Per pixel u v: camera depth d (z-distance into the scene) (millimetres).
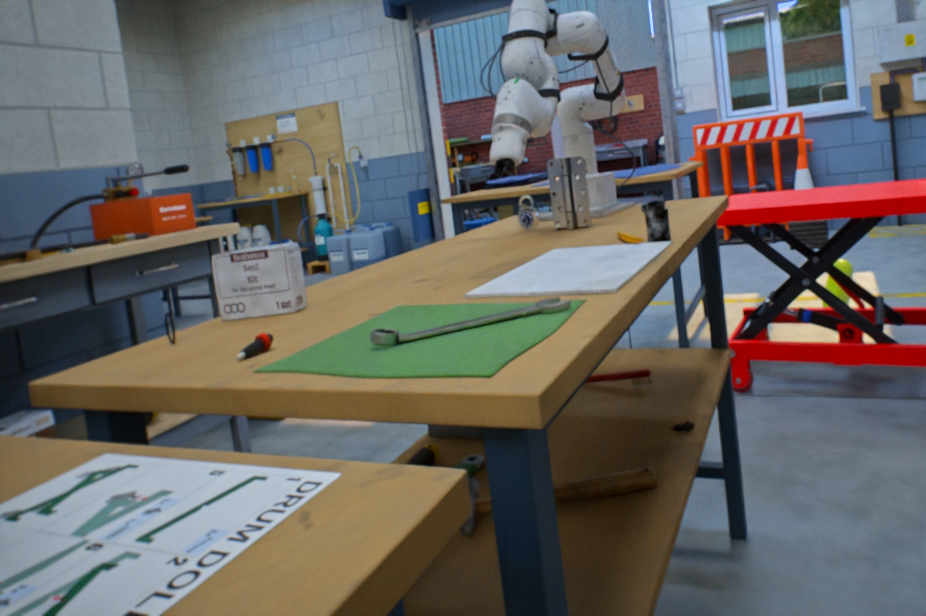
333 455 2356
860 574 1390
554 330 587
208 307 5866
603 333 583
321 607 251
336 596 257
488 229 1514
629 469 1022
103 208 2359
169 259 2220
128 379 623
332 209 7413
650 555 805
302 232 7684
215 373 603
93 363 709
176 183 7973
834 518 1594
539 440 505
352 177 7345
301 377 554
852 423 2064
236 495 353
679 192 5959
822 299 2271
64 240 2449
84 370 683
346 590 260
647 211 983
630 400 1292
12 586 294
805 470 1828
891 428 1998
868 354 2179
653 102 11106
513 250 1125
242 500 346
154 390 590
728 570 1460
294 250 847
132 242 2062
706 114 5797
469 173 10202
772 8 5692
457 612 751
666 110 5825
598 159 11197
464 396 465
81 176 2524
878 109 5259
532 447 492
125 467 411
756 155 5674
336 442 2468
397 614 329
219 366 625
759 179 5685
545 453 514
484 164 11857
